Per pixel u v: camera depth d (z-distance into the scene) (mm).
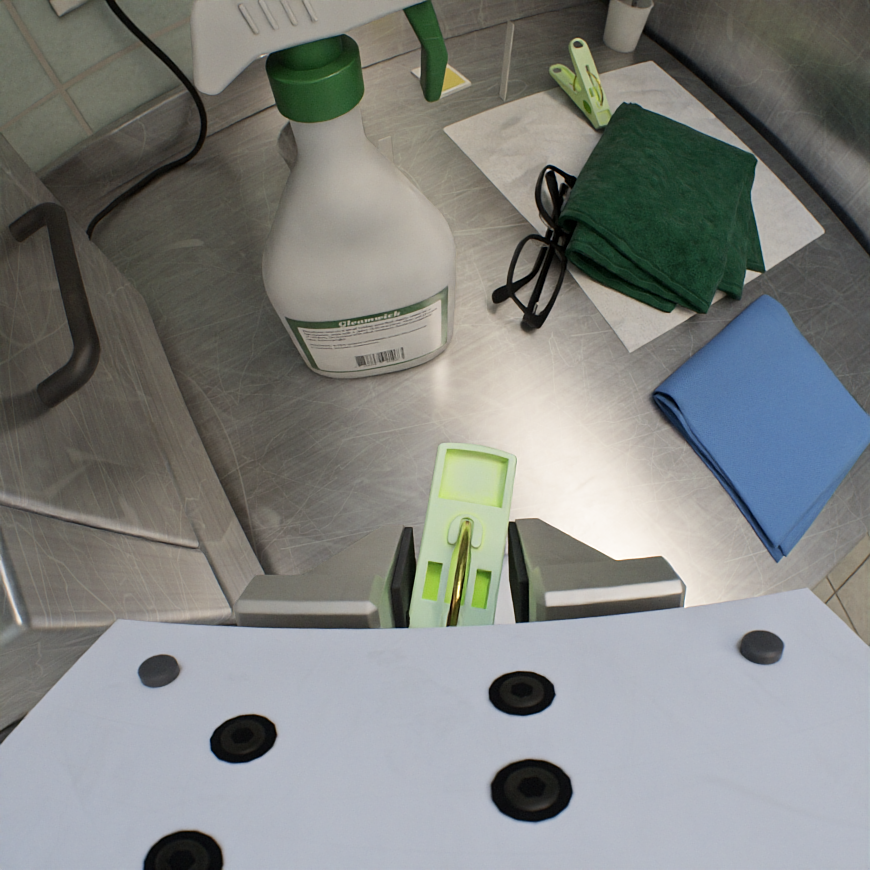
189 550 217
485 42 470
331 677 65
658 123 391
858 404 353
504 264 387
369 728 56
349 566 106
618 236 358
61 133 344
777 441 344
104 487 169
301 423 352
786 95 394
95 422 187
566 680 62
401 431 350
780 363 359
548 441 349
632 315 376
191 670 66
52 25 258
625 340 370
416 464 344
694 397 343
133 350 279
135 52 326
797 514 327
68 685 60
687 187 374
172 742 52
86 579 129
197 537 238
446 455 126
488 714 57
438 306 296
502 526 120
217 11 117
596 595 81
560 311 376
